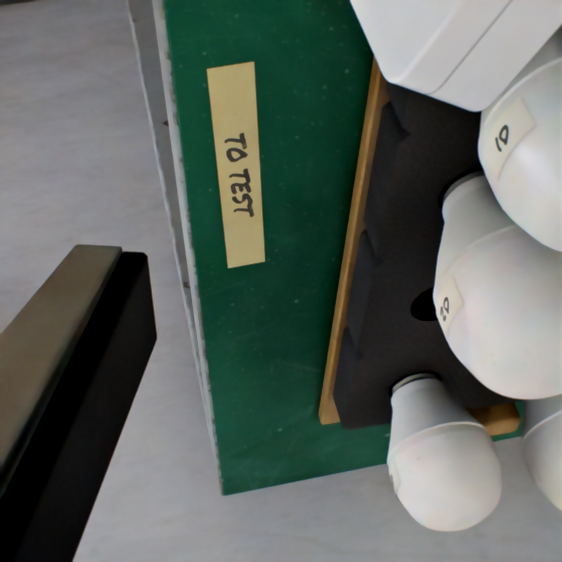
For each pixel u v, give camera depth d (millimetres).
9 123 917
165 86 379
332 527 656
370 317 446
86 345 59
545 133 272
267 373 524
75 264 67
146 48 875
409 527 655
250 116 370
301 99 370
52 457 51
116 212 842
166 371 737
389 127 364
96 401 58
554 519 657
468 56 199
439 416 468
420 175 373
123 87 948
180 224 739
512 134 280
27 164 881
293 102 370
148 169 875
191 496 671
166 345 752
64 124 915
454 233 355
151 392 725
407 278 427
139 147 894
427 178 375
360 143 394
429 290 471
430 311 463
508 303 323
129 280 65
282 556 643
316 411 570
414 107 343
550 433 470
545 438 472
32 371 56
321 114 378
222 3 327
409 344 472
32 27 1010
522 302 321
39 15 1023
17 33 1004
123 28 1007
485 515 461
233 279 451
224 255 435
